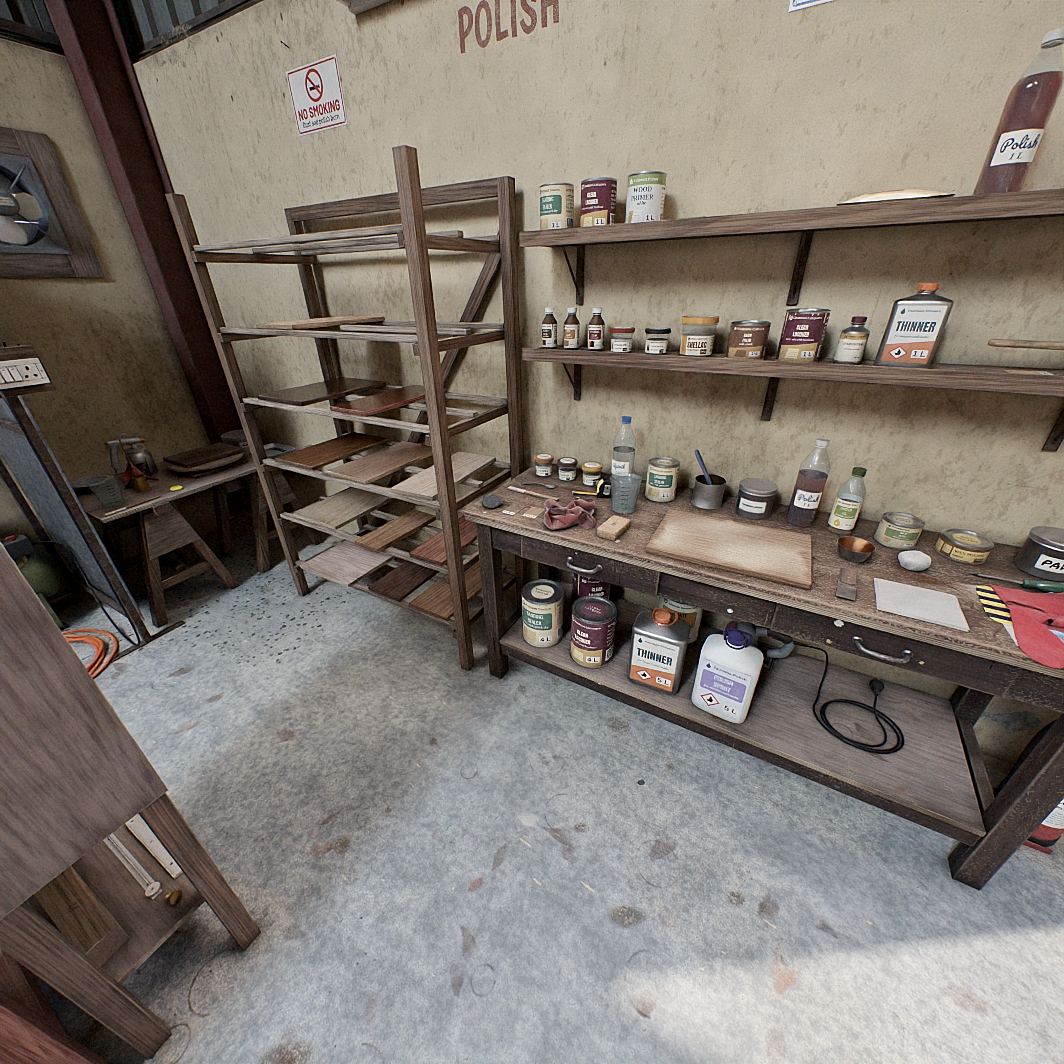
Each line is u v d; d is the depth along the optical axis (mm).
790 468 1524
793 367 1221
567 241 1369
